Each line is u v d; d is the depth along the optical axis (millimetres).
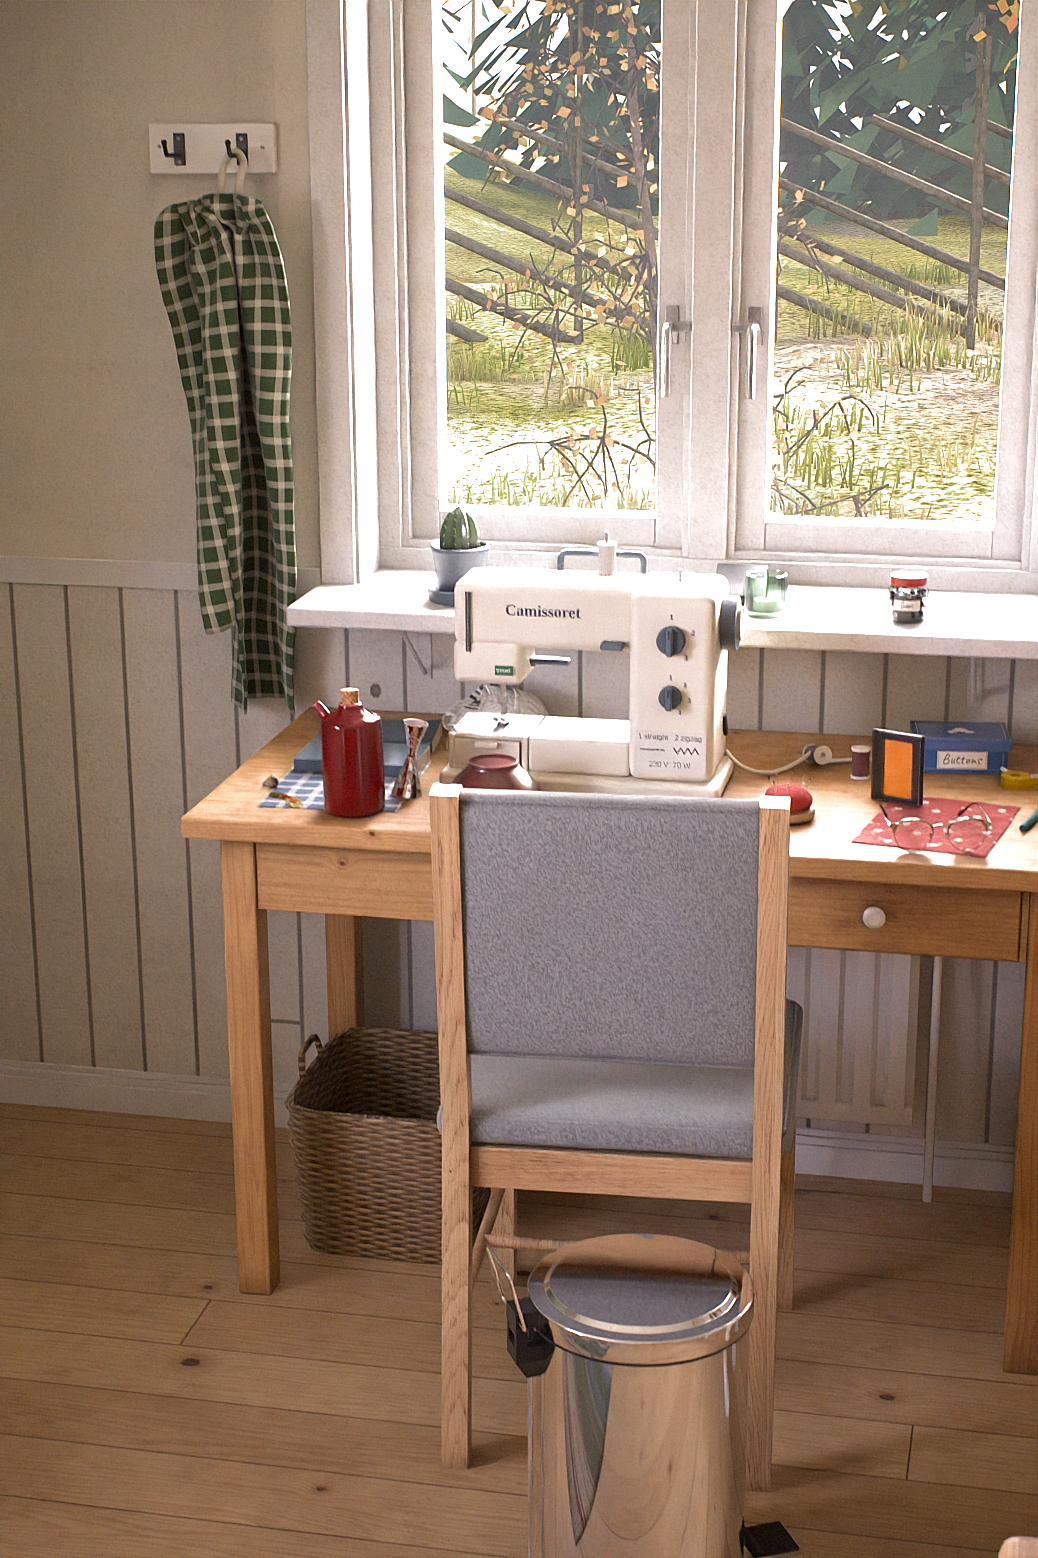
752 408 3835
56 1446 3238
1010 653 3515
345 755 3340
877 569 3834
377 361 3909
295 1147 3702
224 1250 3764
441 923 2972
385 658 3921
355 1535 3041
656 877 2904
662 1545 2762
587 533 3949
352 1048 3975
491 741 3472
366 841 3332
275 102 3705
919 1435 3254
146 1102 4232
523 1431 3268
